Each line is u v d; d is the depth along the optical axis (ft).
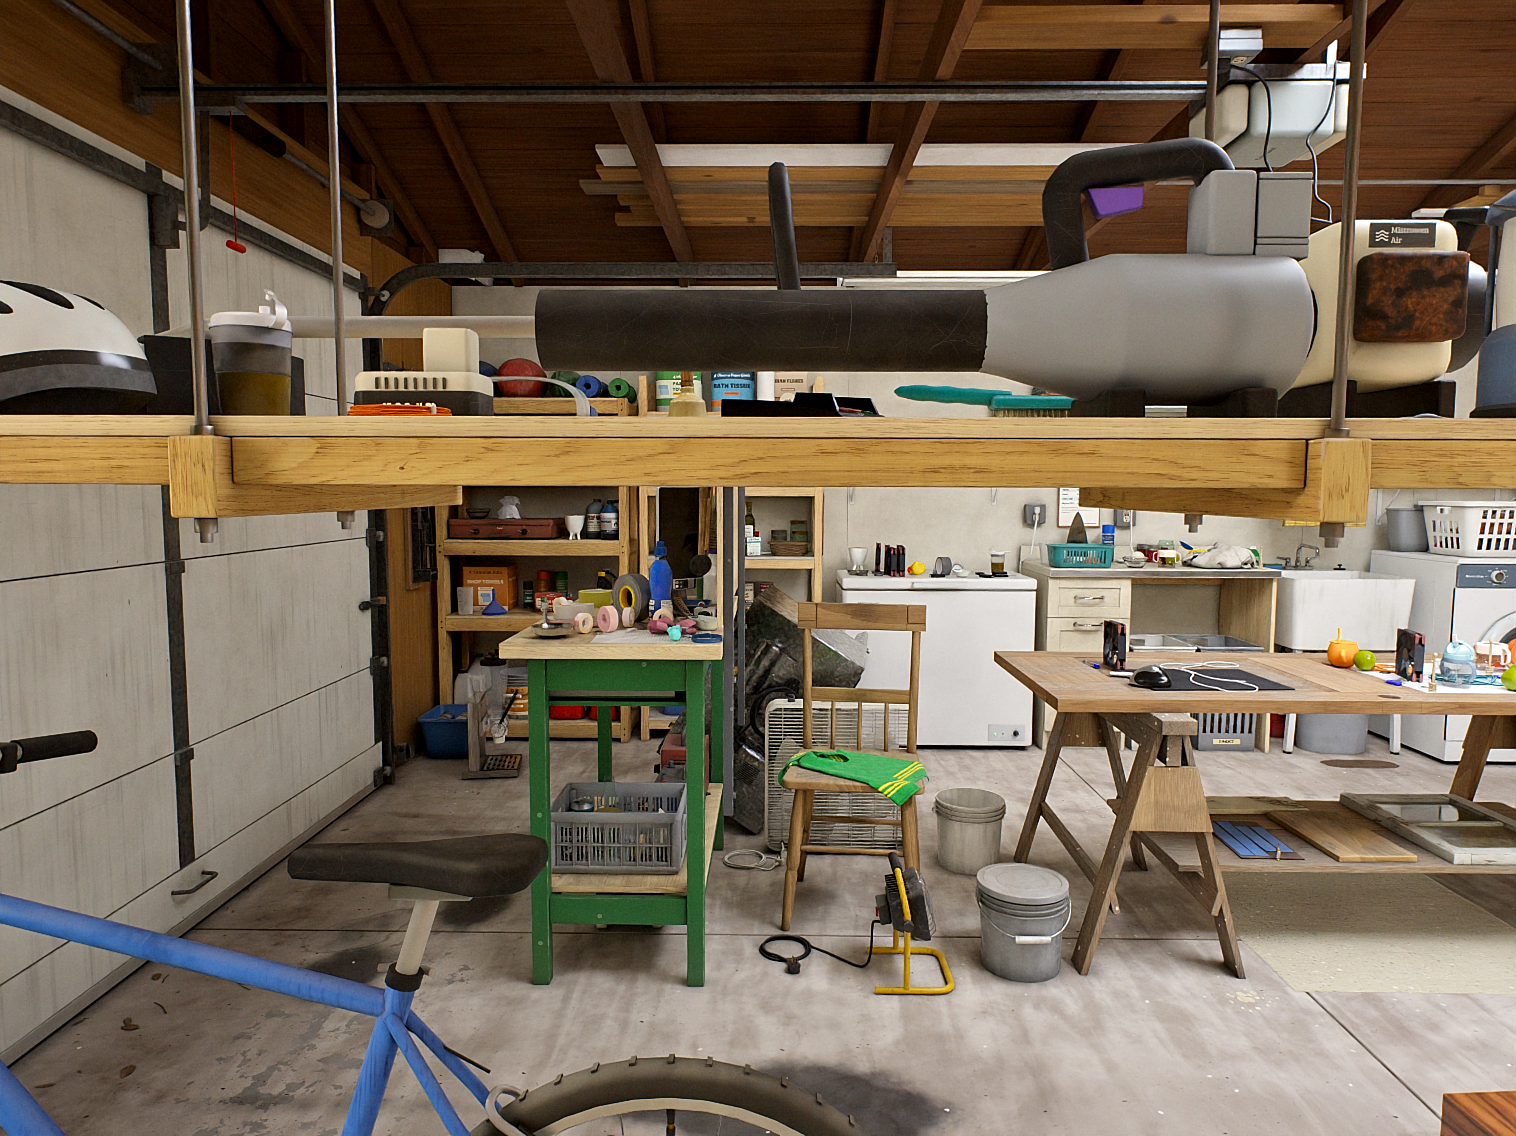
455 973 8.579
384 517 13.633
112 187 8.196
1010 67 12.460
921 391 4.076
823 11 11.612
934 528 17.490
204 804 9.563
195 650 9.402
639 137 10.133
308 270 11.638
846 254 16.674
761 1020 7.839
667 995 8.220
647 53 11.884
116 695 8.276
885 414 17.332
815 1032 7.669
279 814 11.015
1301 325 2.672
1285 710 8.479
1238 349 2.694
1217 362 2.715
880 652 15.751
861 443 2.524
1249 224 2.776
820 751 9.896
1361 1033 7.682
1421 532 16.389
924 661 15.752
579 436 2.536
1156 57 12.275
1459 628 14.943
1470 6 11.462
